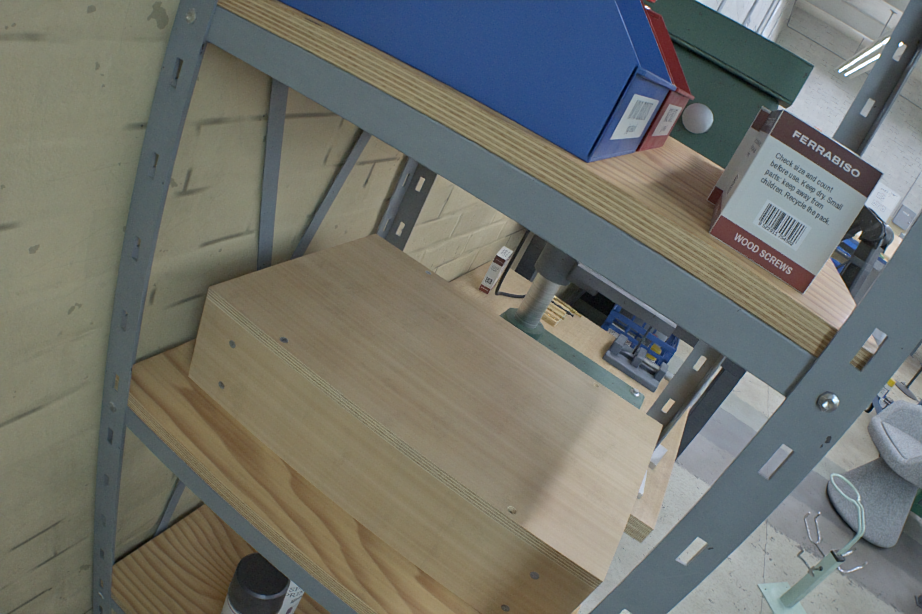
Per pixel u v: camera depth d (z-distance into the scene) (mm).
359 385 522
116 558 757
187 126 476
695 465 2634
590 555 462
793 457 290
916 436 2841
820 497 2868
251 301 552
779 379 287
